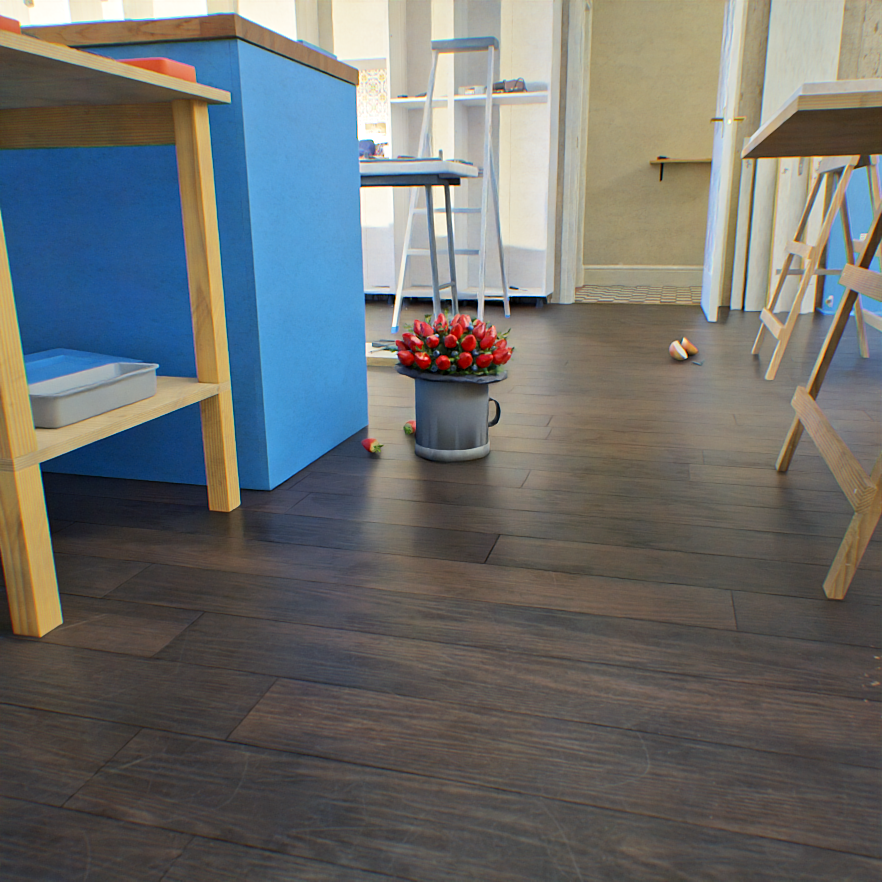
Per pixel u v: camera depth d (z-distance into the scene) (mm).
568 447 2057
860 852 753
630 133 6429
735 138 4874
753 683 1020
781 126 1160
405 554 1414
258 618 1195
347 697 996
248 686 1022
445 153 5332
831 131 1245
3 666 1075
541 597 1251
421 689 1011
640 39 6241
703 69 6182
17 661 1086
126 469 1826
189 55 1538
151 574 1345
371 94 5377
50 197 1696
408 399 2610
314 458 1953
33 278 1758
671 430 2210
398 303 4121
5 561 1127
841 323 1741
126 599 1258
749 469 1869
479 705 978
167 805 818
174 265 1661
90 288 1728
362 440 2033
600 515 1590
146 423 1780
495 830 780
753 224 4797
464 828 783
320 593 1271
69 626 1177
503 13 5022
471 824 788
